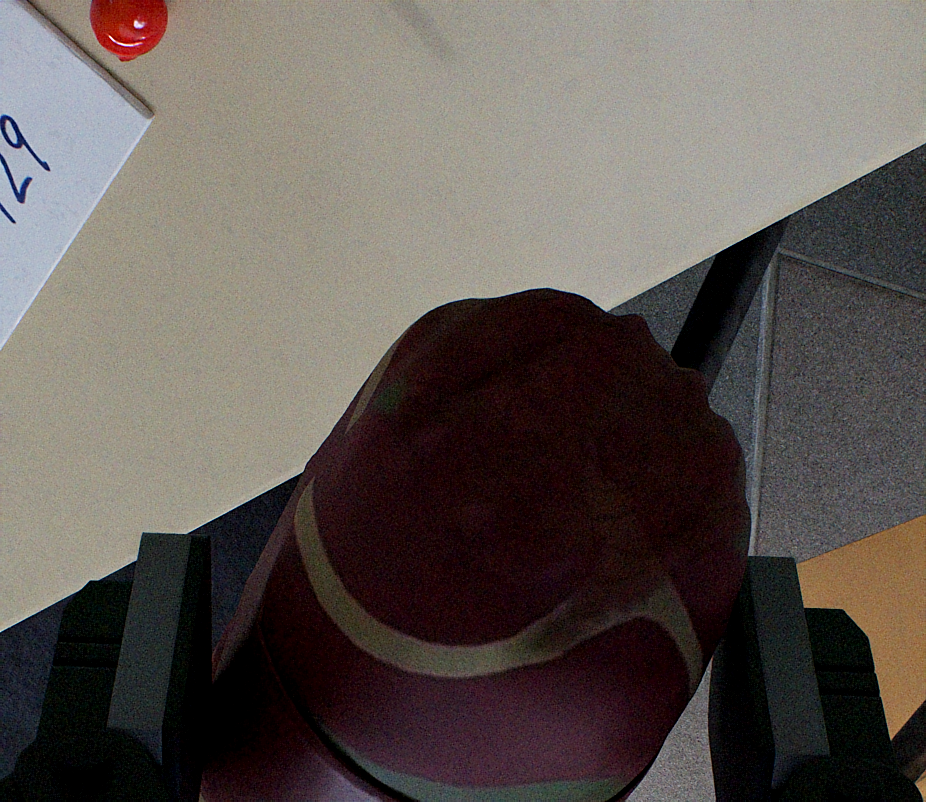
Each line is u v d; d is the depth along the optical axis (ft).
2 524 2.347
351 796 0.874
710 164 1.683
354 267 1.906
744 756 0.855
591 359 0.877
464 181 1.796
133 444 2.175
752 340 5.849
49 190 1.999
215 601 4.769
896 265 5.513
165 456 2.165
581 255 1.790
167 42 1.844
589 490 0.844
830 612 0.913
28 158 1.986
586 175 1.740
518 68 1.706
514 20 1.681
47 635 5.085
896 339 5.648
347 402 2.009
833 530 6.125
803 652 0.868
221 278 1.984
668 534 0.845
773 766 0.826
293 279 1.946
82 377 2.148
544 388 0.859
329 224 1.888
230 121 1.866
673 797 7.096
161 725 0.823
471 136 1.766
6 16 1.894
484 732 0.841
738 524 0.858
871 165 1.624
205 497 2.176
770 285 5.726
